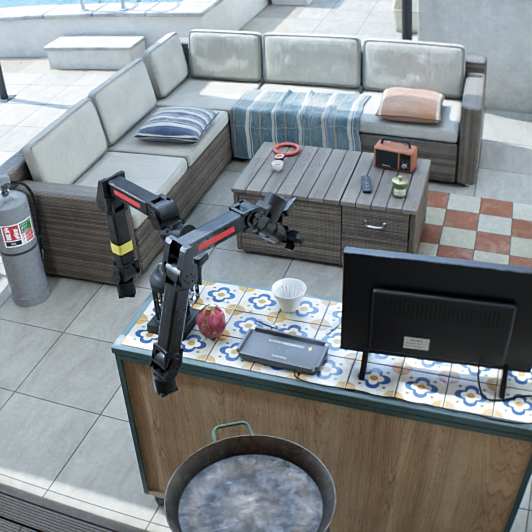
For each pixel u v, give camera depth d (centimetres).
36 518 278.6
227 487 182.7
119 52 672.8
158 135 437.3
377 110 430.8
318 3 800.3
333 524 235.7
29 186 384.4
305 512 172.4
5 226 364.9
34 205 376.3
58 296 397.6
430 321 185.7
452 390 191.9
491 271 172.6
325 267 384.9
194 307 239.1
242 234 396.7
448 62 435.6
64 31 726.3
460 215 407.1
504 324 177.0
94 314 380.2
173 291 193.3
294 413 212.8
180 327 199.1
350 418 204.0
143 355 225.1
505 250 373.6
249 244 398.5
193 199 442.6
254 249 399.0
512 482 190.2
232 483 183.5
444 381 195.1
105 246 378.3
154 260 412.7
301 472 182.8
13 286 388.4
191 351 221.9
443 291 181.6
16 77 712.1
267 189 375.5
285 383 205.8
